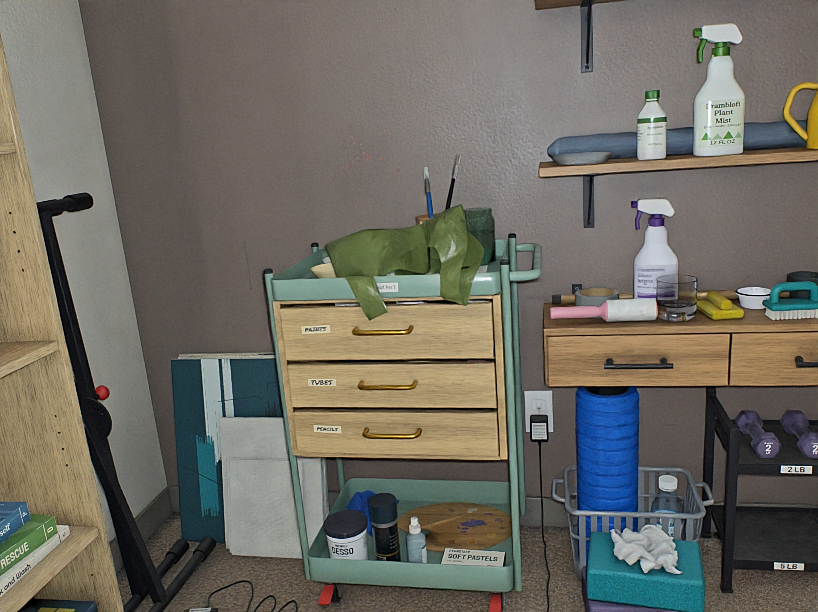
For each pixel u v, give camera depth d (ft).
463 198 5.528
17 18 5.022
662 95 5.056
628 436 5.110
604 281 5.494
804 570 4.972
